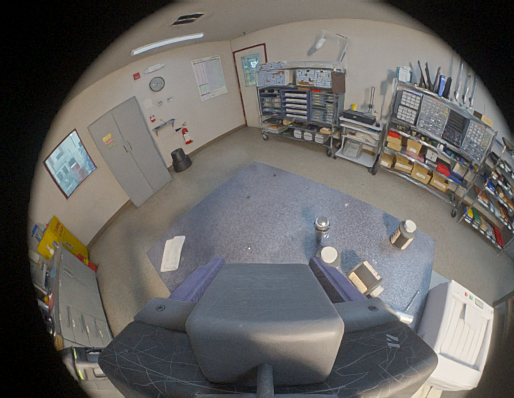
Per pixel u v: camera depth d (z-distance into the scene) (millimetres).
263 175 1008
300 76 1878
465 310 315
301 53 1903
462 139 1075
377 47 1183
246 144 3302
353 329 51
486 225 1264
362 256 631
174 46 1391
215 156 3124
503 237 1169
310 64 1635
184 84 2210
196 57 1956
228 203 882
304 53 1880
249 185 959
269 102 2555
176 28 778
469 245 1400
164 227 2050
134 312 1321
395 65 1259
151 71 1501
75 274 1016
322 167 2527
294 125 2689
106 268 1688
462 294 336
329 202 824
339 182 2274
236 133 3840
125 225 2203
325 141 2670
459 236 1516
